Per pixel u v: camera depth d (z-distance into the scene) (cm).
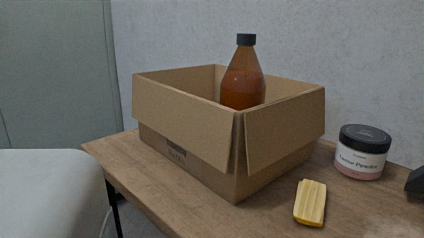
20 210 24.7
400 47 45.8
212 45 79.4
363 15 49.0
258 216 36.9
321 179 45.9
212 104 36.0
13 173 30.6
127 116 134.4
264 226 35.1
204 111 37.4
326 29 55.0
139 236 133.4
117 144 56.1
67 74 112.3
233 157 36.0
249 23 68.2
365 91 52.7
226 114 34.2
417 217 36.2
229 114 33.8
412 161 49.0
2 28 89.6
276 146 38.9
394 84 48.3
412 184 38.0
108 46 122.5
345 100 56.1
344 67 54.5
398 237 32.6
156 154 52.5
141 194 40.7
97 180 36.9
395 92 48.6
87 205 32.5
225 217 36.5
